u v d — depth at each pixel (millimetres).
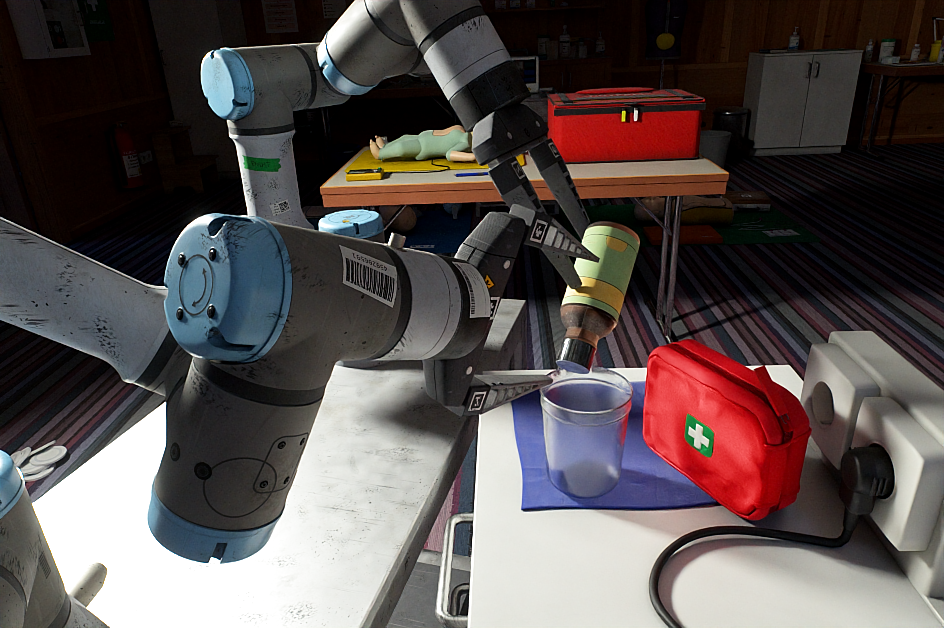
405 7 522
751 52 5749
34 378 2557
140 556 613
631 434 682
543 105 3674
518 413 726
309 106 790
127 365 364
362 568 588
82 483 718
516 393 495
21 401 2396
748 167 5439
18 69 3879
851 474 492
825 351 584
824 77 5495
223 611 550
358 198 2115
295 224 796
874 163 5372
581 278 545
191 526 295
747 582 500
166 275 281
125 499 690
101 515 668
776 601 483
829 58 5434
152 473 729
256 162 752
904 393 505
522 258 3600
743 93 5951
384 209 4017
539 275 3349
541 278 3309
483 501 598
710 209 3904
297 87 748
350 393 871
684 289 3096
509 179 507
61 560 613
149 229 4480
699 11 5691
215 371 283
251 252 256
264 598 561
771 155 5839
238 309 252
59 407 2345
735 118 5626
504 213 413
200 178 5393
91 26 4376
